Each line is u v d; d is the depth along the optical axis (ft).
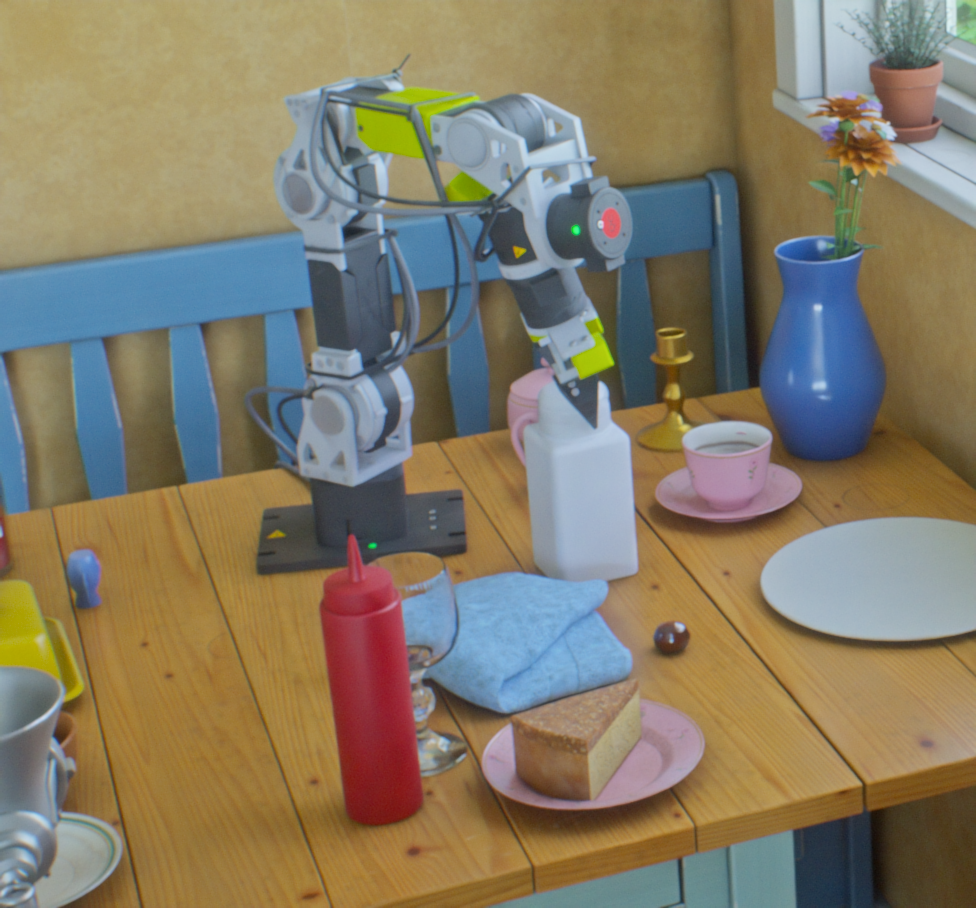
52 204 8.189
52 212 8.197
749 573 6.550
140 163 8.274
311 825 5.312
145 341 8.469
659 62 8.978
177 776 5.531
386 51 8.522
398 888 5.059
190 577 6.584
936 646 6.109
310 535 6.770
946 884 8.311
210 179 8.394
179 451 8.643
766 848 5.624
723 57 9.082
